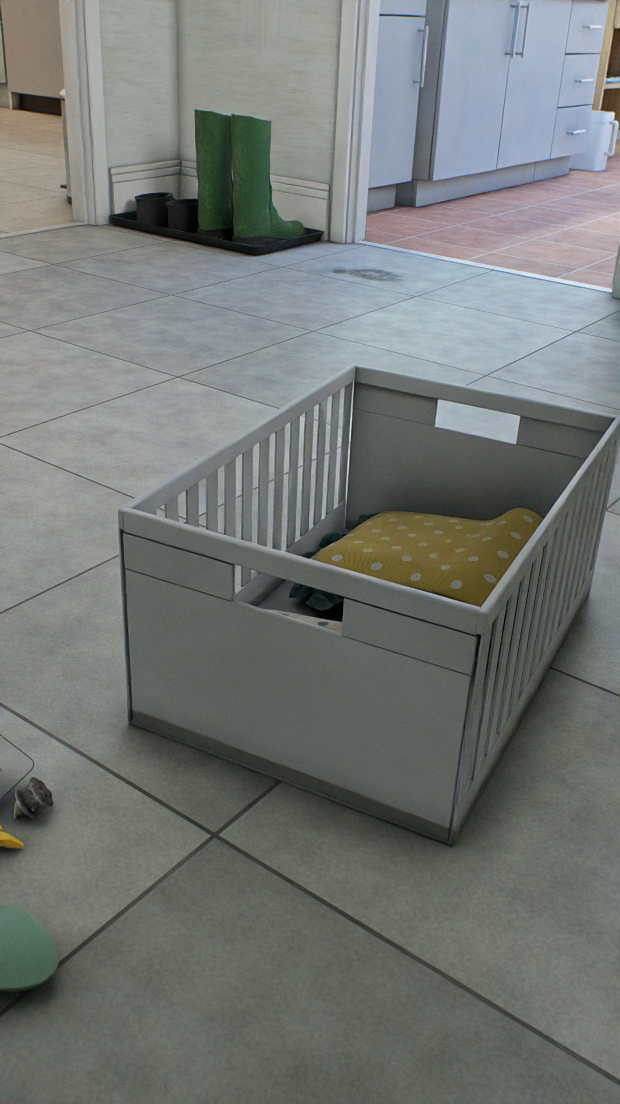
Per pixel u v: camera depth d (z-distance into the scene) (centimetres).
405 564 119.2
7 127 549.3
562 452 127.1
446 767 89.2
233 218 305.2
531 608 98.0
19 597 127.5
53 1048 73.5
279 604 127.7
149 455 168.3
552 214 385.4
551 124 439.9
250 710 97.3
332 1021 76.4
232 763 101.6
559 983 80.3
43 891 86.2
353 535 128.4
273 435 178.4
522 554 89.9
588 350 231.6
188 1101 70.4
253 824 94.3
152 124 336.7
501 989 79.5
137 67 324.3
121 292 258.7
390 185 378.5
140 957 80.7
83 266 281.2
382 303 260.2
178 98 341.8
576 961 82.2
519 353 227.3
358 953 82.0
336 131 308.5
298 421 124.6
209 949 81.7
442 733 87.9
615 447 122.0
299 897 86.8
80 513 148.6
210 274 279.4
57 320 234.4
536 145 434.9
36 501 151.5
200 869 89.1
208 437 176.3
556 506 99.0
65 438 173.2
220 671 97.0
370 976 80.1
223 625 94.4
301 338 230.2
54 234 316.1
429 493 138.1
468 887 88.6
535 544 92.0
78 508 150.0
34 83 602.9
